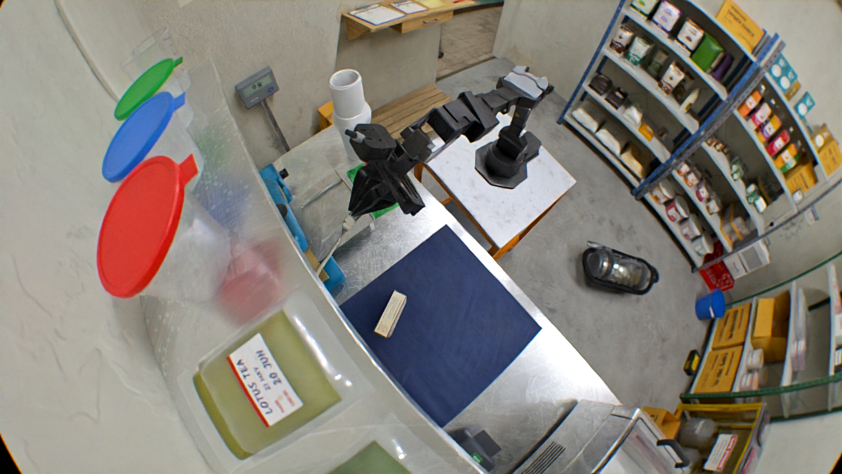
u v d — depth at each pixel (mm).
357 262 724
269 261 240
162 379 168
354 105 663
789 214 753
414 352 631
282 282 233
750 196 950
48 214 76
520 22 2221
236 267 234
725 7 514
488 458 459
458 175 930
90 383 68
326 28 1229
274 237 251
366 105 721
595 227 1803
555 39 2064
